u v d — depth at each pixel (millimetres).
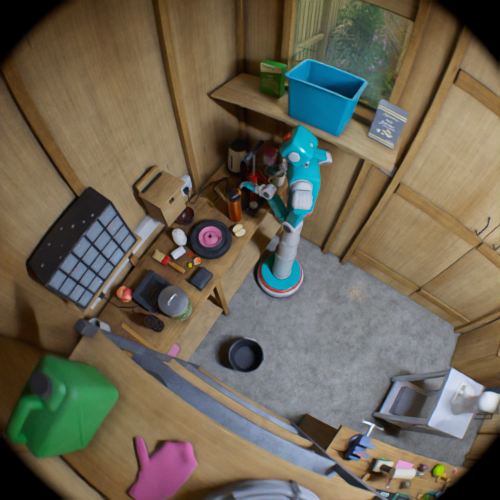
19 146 618
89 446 491
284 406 2015
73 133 808
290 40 1120
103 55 706
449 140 1065
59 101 672
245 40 1269
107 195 1153
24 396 325
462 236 1426
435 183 1327
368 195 1760
